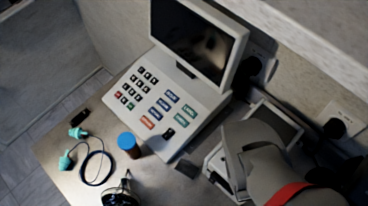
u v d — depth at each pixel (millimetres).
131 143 552
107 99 682
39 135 1659
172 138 619
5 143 1605
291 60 514
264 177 296
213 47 512
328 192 224
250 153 356
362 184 330
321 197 219
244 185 348
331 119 512
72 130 642
